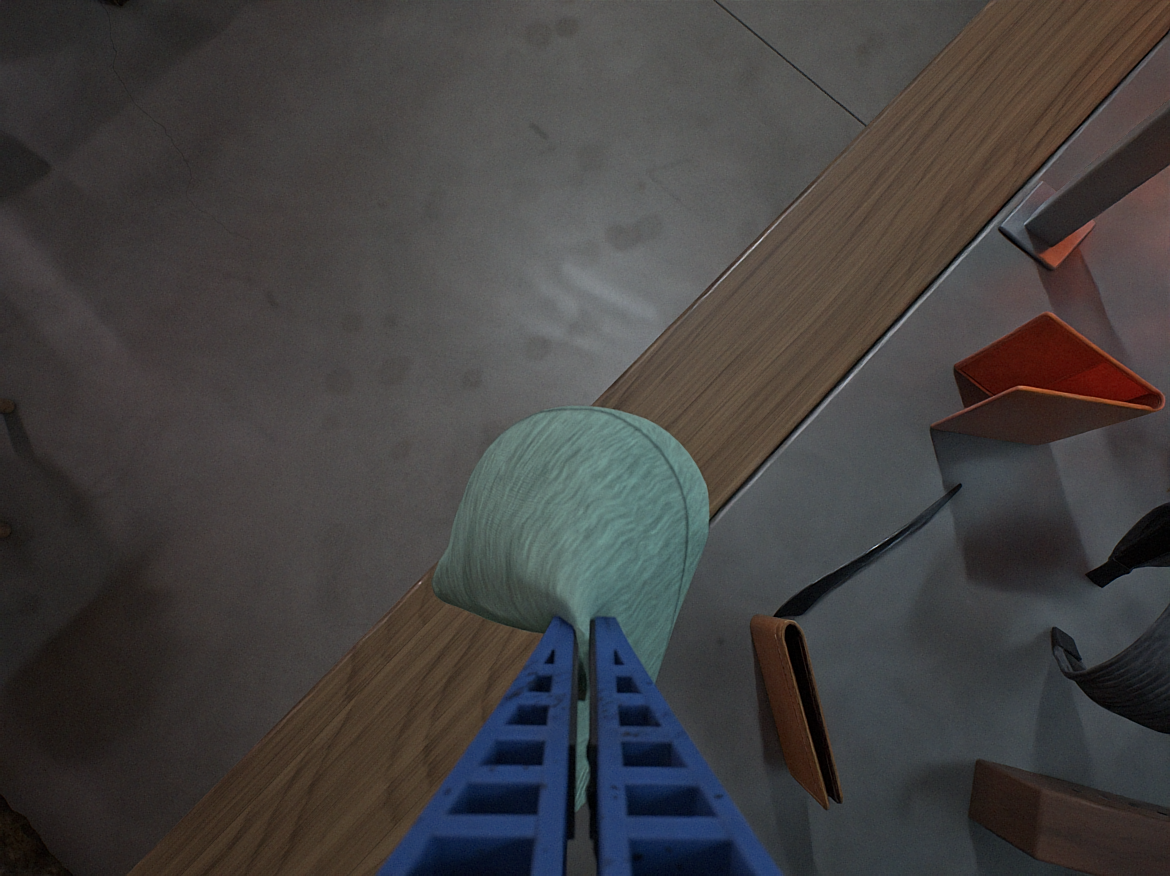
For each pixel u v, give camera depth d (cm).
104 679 146.0
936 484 57.2
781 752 53.8
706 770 9.2
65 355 157.4
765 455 57.7
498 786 9.0
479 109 167.6
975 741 54.0
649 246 161.9
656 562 16.4
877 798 53.3
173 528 151.1
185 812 141.8
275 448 154.0
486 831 8.1
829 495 57.1
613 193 164.1
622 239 162.2
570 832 10.2
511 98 168.1
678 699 54.4
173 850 52.6
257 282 160.4
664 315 159.2
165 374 156.8
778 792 53.3
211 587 149.1
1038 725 54.2
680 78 169.0
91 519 151.4
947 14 171.9
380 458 153.7
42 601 148.6
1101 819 45.5
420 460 153.6
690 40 170.7
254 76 168.9
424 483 152.8
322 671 146.3
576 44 170.5
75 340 158.0
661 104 167.9
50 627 147.7
